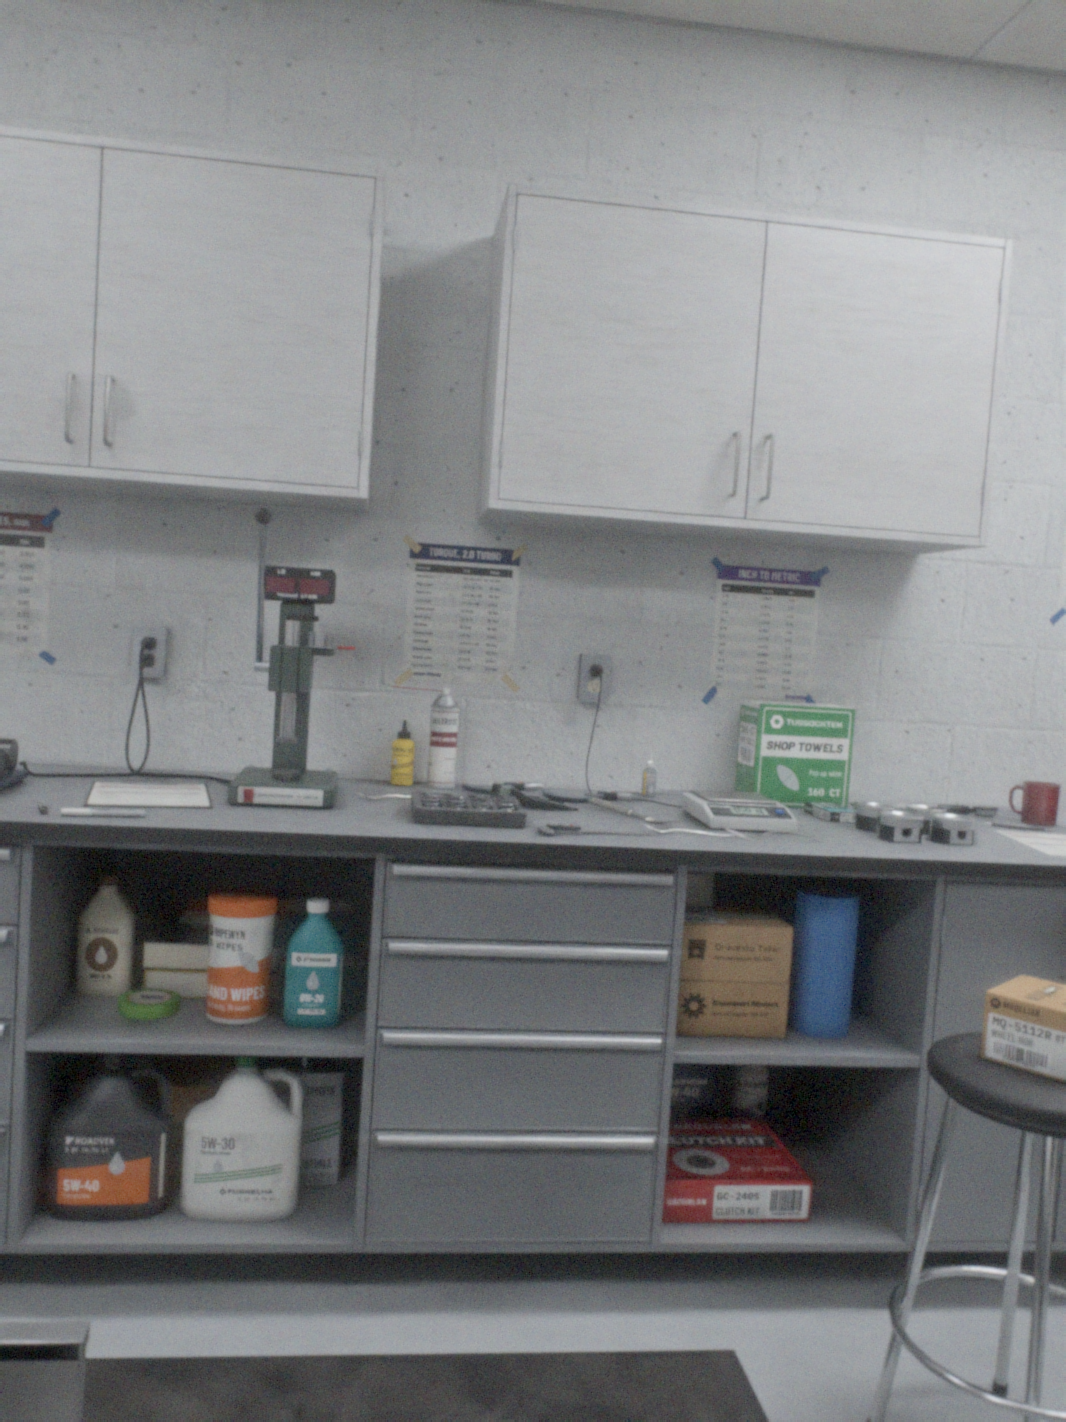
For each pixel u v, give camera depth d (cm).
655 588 284.6
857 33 274.9
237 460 239.3
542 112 273.7
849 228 251.5
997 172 288.0
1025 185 289.1
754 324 250.4
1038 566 296.1
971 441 258.0
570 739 284.5
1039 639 297.5
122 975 230.7
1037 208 289.8
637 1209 220.5
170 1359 200.4
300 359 239.5
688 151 278.5
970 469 258.4
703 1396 198.7
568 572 281.7
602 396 247.5
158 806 219.6
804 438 253.4
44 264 232.3
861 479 255.6
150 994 228.0
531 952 212.5
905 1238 227.7
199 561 271.1
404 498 275.8
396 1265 235.2
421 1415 189.3
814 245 250.9
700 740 288.5
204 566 271.3
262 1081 221.2
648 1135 219.7
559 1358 206.6
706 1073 262.7
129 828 200.4
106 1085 216.0
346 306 239.9
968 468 258.4
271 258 237.5
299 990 219.4
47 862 212.5
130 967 232.1
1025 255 290.3
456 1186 216.0
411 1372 200.0
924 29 271.2
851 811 258.6
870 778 294.5
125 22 261.4
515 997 214.9
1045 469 294.6
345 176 238.2
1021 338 291.6
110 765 271.8
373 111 269.1
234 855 270.9
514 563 279.7
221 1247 211.4
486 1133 216.0
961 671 295.5
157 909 269.6
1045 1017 176.1
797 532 255.8
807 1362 212.0
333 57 267.3
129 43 261.8
